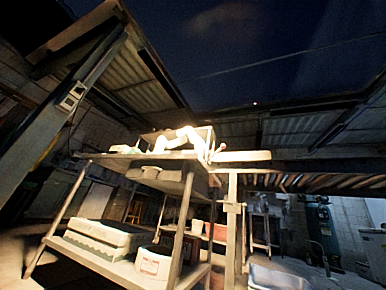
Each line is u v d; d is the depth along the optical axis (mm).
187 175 783
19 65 2381
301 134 3905
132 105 3528
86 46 1789
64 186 2434
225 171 841
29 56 2337
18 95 2158
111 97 3111
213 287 1214
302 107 2490
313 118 3177
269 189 1116
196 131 1517
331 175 683
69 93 1007
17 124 2127
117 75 2677
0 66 2198
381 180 766
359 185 835
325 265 2293
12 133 2036
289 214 3922
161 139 1267
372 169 600
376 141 3764
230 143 5124
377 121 2956
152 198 4813
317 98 2503
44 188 2199
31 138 861
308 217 3418
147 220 4557
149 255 718
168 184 923
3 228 1685
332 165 660
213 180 1153
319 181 804
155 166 894
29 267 885
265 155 904
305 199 3611
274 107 2784
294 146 4686
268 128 3801
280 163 749
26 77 2439
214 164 891
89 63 1186
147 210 4565
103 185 3082
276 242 3748
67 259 1221
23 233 1645
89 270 1110
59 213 1028
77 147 3146
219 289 1199
